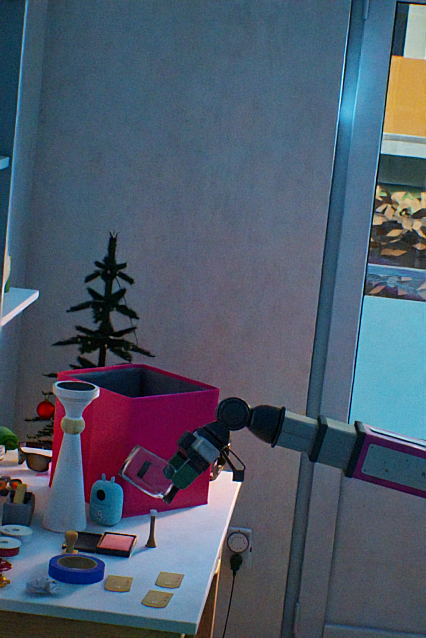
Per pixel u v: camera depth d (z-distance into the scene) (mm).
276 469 4934
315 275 4830
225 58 4751
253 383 4898
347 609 5116
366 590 5101
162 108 4789
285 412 3609
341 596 5111
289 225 4813
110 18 4760
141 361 4916
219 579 5005
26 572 3376
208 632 4272
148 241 4856
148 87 4783
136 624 3203
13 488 3921
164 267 4864
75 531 3470
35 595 3251
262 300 4855
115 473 3796
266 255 4833
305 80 4742
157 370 4083
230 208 4820
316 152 4772
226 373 4900
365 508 5059
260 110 4766
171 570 3478
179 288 4871
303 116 4759
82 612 3208
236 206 4817
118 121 4806
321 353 4988
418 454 3564
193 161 4807
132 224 4852
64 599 3246
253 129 4777
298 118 4761
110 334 4591
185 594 3344
